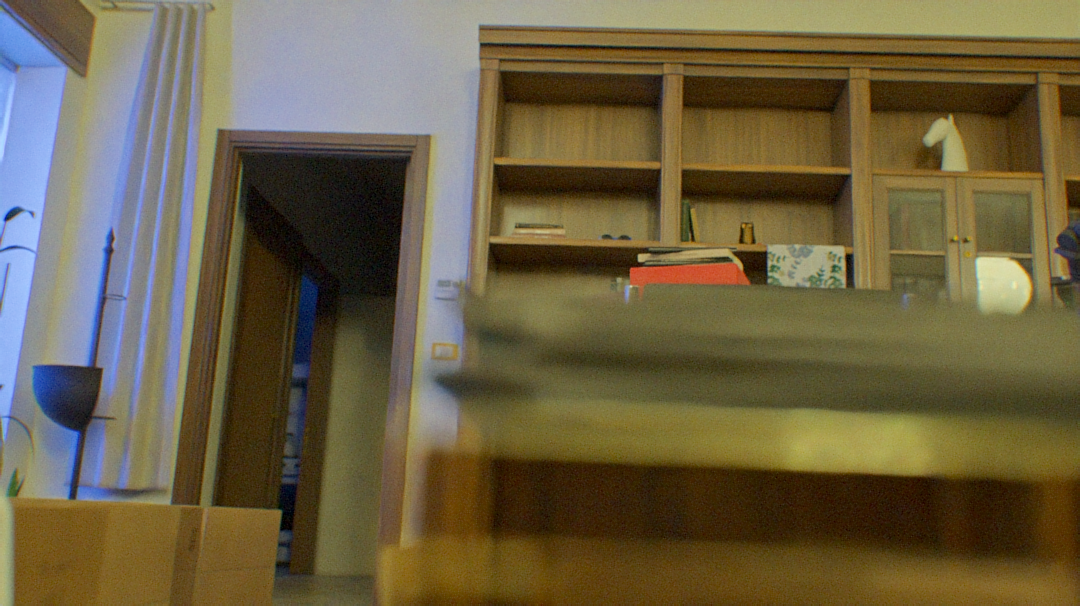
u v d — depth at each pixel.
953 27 4.830
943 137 4.474
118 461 4.372
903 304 0.299
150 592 1.873
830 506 0.189
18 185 4.551
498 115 4.492
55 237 4.640
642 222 4.633
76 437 4.393
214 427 5.380
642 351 0.287
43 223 4.536
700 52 4.425
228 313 5.529
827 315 0.297
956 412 0.262
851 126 4.350
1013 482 0.190
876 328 0.271
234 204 4.796
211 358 4.591
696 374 0.277
